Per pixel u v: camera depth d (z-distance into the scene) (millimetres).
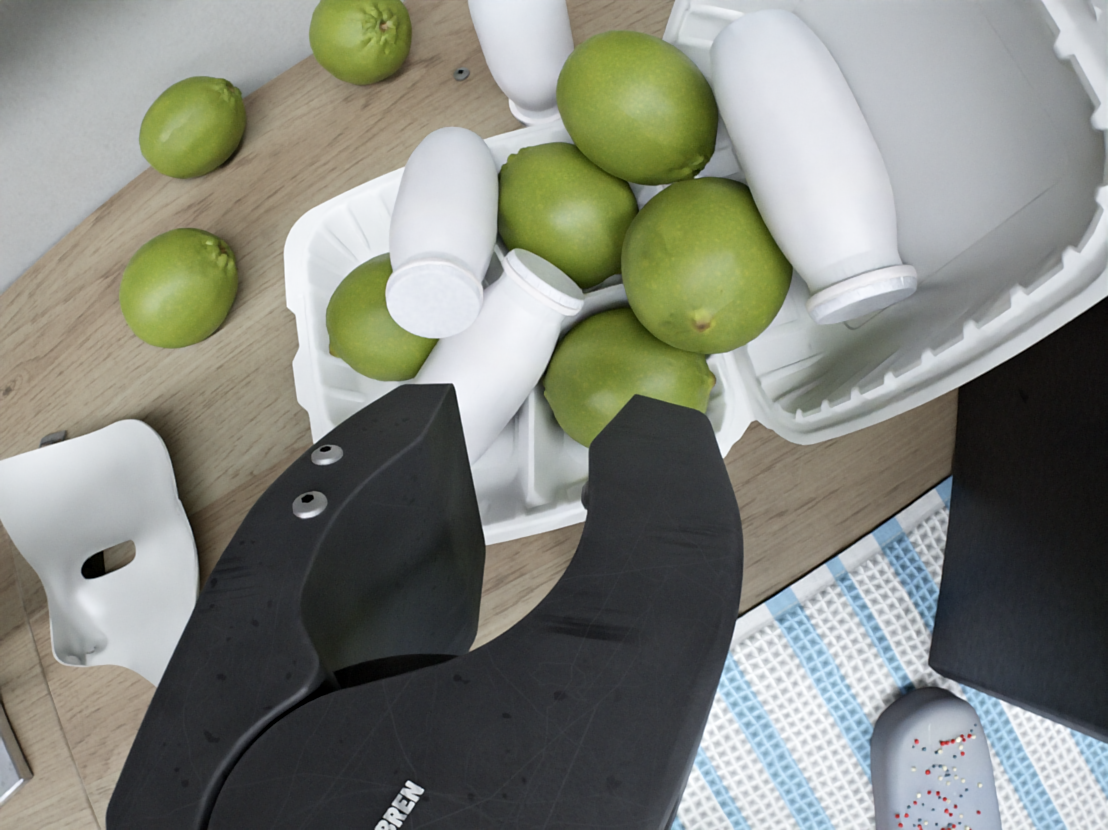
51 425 355
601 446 116
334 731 72
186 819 63
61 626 306
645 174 244
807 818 249
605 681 76
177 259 292
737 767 259
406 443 119
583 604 85
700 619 82
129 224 373
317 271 308
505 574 294
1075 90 116
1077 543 162
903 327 198
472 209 241
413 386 142
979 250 159
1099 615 144
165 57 327
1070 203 126
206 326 316
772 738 259
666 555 91
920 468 272
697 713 73
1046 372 194
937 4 146
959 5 139
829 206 174
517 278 237
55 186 358
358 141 352
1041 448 192
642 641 80
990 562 216
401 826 63
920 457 273
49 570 309
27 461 316
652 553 92
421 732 72
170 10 300
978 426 245
